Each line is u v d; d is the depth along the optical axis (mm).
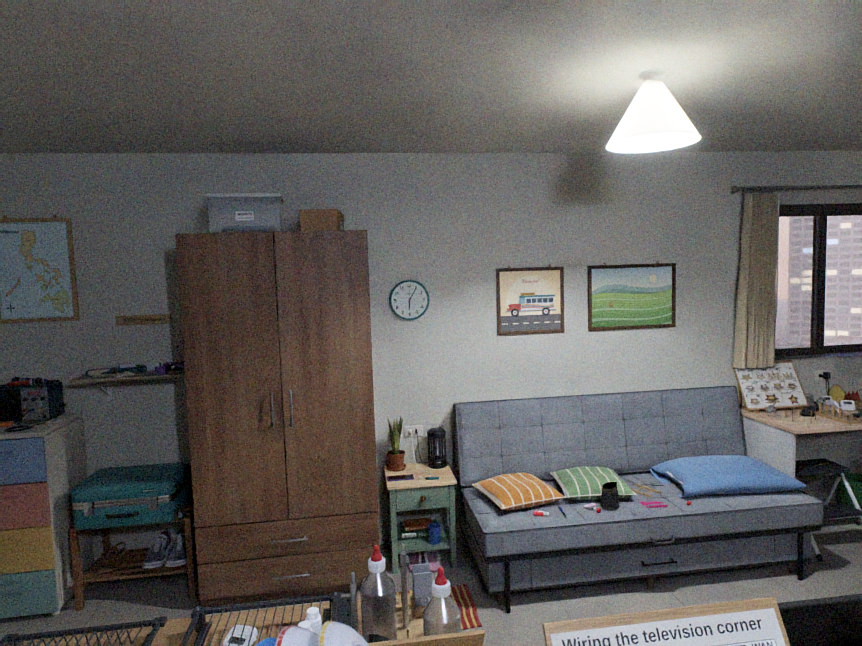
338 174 3494
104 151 3256
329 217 3019
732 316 3931
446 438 3717
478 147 3443
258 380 2964
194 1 1543
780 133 3347
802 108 2819
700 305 3892
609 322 3802
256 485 3005
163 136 2957
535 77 2229
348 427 3048
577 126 3015
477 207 3628
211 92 2288
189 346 2904
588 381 3823
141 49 1849
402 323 3619
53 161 3270
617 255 3782
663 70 2181
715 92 2505
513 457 3509
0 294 3278
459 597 3061
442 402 3695
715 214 3856
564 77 2241
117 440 3435
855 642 1289
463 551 3577
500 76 2204
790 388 3887
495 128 3000
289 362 2979
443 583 1322
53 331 3339
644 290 3819
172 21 1657
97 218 3325
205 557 2997
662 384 3898
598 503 3139
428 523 3563
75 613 3052
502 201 3648
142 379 3190
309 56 1946
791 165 3905
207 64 1992
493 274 3676
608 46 1944
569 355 3790
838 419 3530
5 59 1904
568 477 3264
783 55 2089
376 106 2543
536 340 3750
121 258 3359
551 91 2410
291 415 2961
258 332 2946
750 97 2600
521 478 3263
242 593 3038
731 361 3956
